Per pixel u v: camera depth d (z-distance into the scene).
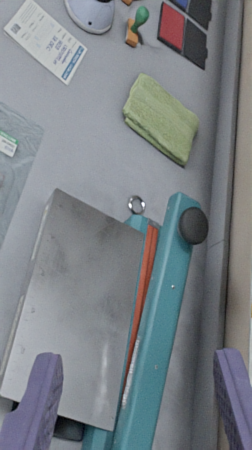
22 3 0.823
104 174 0.790
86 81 0.840
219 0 1.169
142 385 0.554
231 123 0.935
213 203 0.889
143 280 0.687
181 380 0.732
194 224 0.590
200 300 0.807
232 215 0.846
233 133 0.927
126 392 0.566
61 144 0.764
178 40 1.007
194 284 0.812
